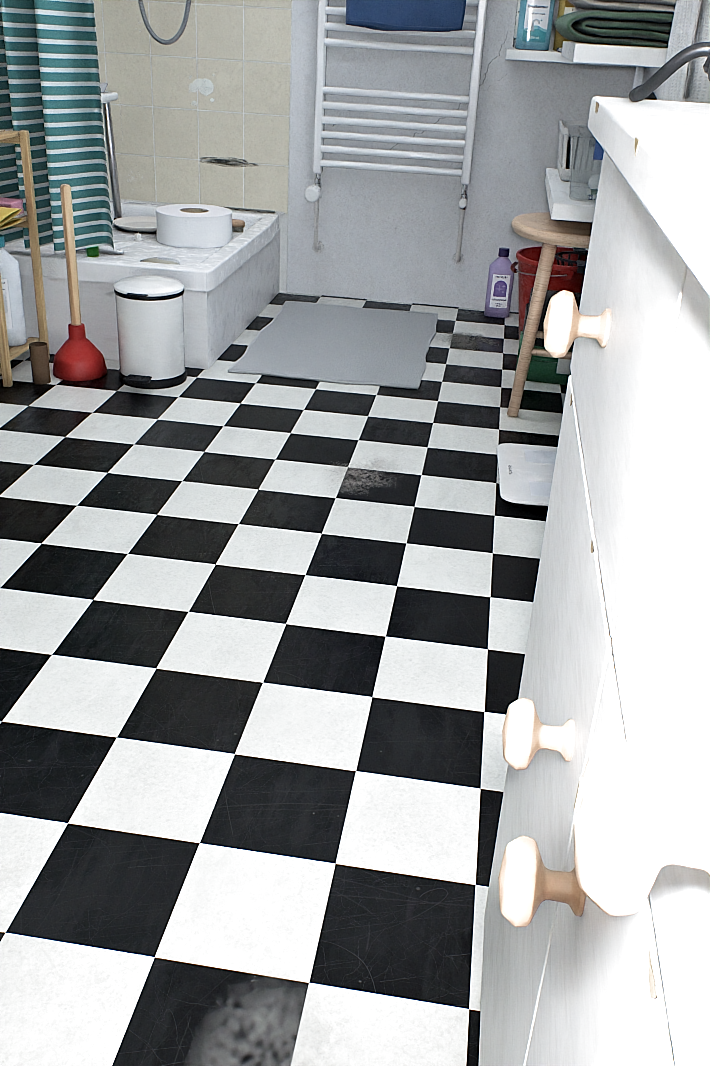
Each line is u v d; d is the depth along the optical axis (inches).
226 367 103.50
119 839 43.92
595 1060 12.73
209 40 120.33
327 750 49.99
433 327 120.15
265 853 43.62
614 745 8.04
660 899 10.25
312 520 72.88
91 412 90.03
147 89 123.93
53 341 103.74
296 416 91.78
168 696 53.27
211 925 40.03
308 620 60.72
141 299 92.27
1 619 59.09
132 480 77.48
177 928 39.81
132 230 121.06
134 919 40.10
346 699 53.84
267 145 124.80
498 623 61.53
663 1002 9.84
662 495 12.55
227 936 39.59
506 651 58.80
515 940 24.74
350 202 126.86
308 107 122.50
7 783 46.71
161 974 37.87
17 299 97.03
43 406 90.76
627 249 18.52
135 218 126.65
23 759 48.25
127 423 88.09
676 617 10.99
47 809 45.33
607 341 19.95
